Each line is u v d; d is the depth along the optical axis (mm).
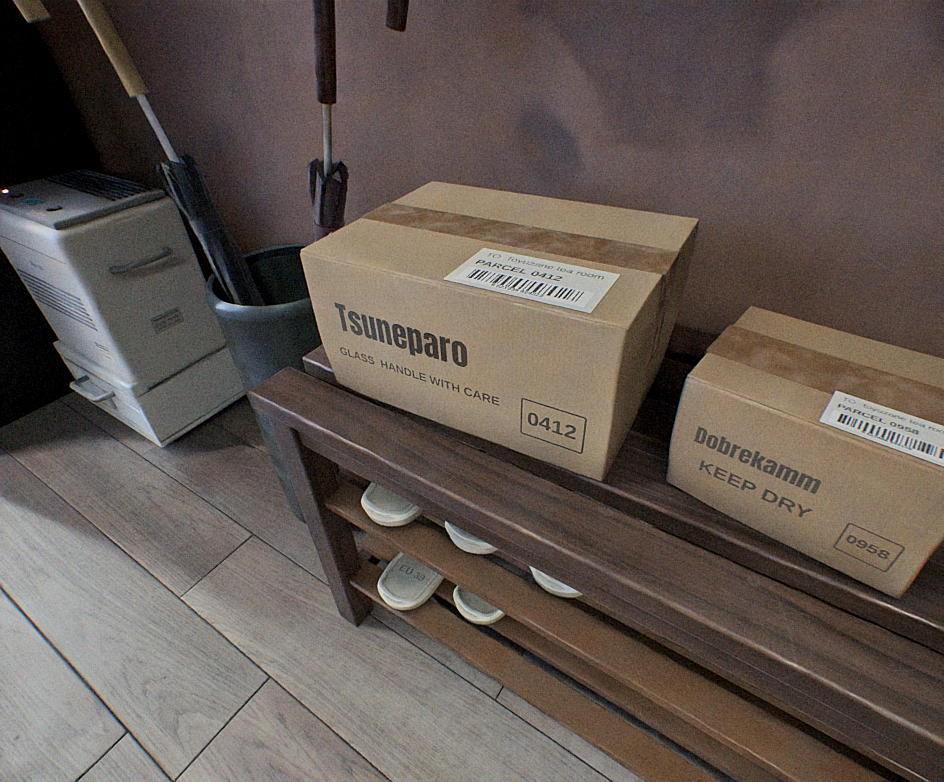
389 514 608
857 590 363
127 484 1088
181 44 878
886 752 338
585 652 498
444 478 457
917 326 512
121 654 811
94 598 887
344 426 515
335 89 579
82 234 879
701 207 562
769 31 459
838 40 439
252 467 1111
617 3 508
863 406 341
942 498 306
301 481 630
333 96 582
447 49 626
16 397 1250
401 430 507
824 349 394
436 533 610
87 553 958
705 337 611
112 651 815
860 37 431
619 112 558
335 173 643
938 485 304
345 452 510
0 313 1175
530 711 725
